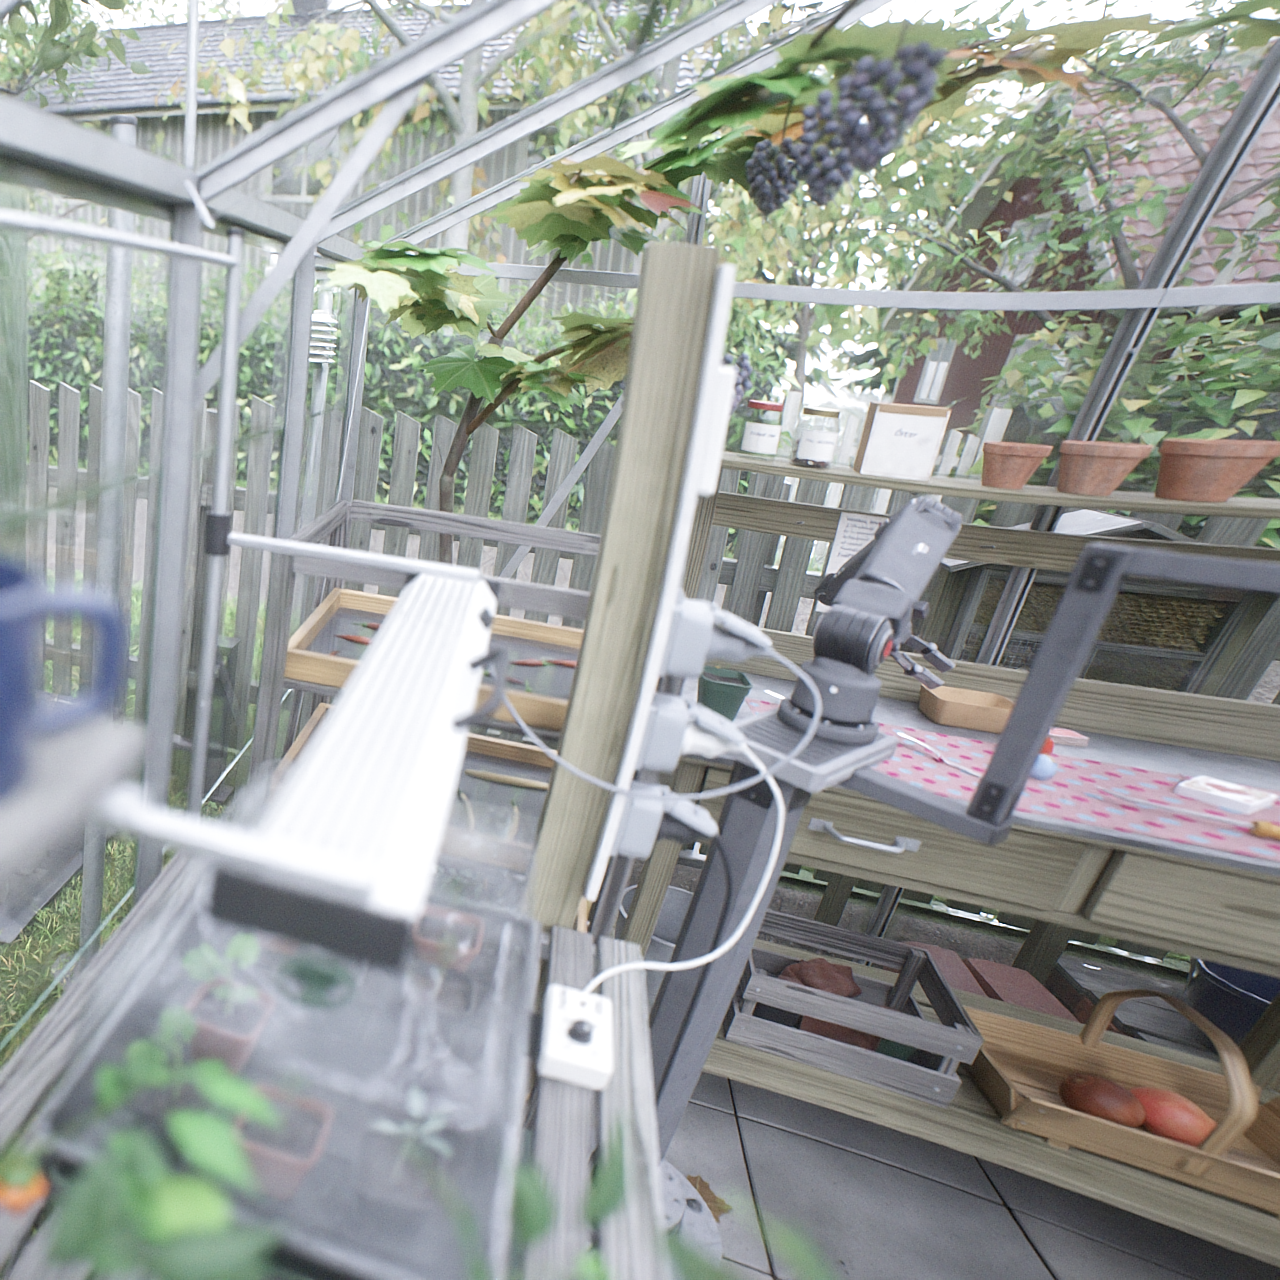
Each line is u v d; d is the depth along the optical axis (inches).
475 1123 31.44
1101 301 53.85
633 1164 29.42
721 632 37.24
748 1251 55.41
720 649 37.11
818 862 54.16
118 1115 32.54
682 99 62.24
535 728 45.89
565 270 69.63
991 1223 57.36
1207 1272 55.43
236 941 34.60
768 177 47.22
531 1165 15.17
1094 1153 54.06
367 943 17.68
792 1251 11.39
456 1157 30.03
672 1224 53.21
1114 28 46.22
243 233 40.24
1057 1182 52.19
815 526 64.39
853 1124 64.82
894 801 41.85
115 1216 12.38
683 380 34.53
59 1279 26.36
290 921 18.40
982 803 38.63
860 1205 58.40
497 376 67.78
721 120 43.30
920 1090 56.93
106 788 15.03
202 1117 16.78
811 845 53.86
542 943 42.98
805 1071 59.97
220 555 44.93
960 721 59.13
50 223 26.03
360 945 17.77
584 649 39.59
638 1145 30.18
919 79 32.55
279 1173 28.07
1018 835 48.02
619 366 60.72
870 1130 64.26
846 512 63.03
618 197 49.80
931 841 50.28
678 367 34.49
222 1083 17.45
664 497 36.16
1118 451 51.76
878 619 43.54
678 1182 56.14
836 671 44.84
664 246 33.44
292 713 62.64
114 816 14.89
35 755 14.59
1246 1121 48.86
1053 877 47.76
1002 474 55.18
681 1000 49.99
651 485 36.30
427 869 20.09
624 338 57.17
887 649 43.74
